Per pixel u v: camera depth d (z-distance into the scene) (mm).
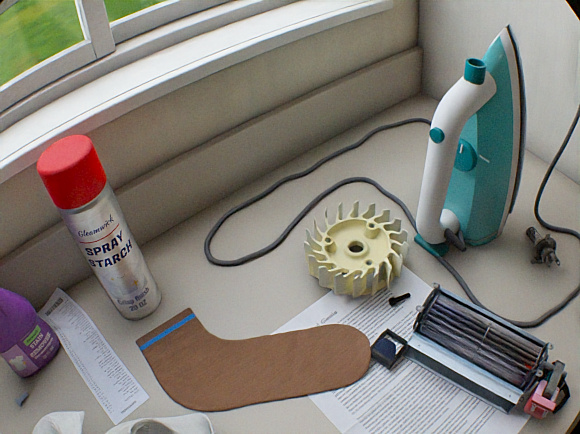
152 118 561
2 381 478
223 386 472
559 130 635
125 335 530
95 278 601
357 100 769
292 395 458
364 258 550
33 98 511
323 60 694
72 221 420
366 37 725
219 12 630
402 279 555
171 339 520
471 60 423
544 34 560
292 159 749
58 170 377
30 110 516
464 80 428
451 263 564
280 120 681
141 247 637
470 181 516
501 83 437
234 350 504
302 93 706
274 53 627
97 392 473
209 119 621
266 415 446
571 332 460
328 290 555
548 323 477
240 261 595
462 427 408
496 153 481
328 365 479
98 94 522
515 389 391
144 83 526
